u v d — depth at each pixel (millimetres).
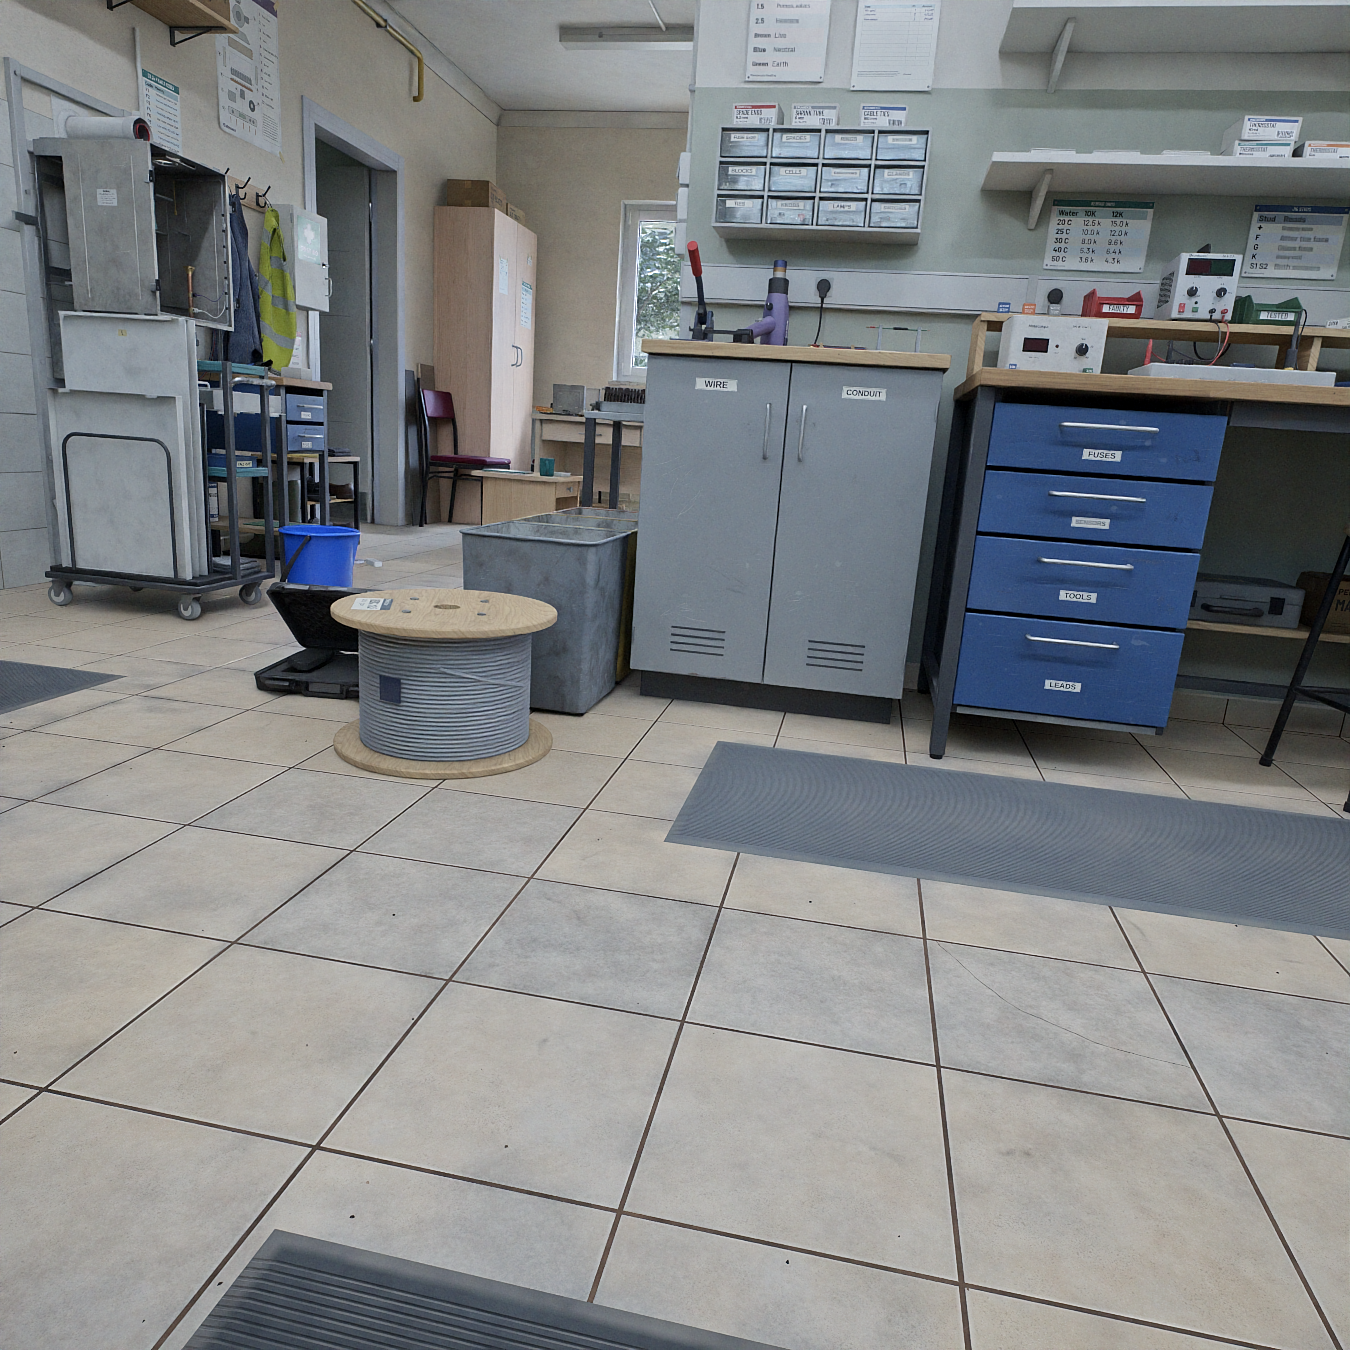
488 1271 791
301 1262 782
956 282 2535
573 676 2292
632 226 6992
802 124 2439
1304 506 2533
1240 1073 1123
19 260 3259
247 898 1363
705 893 1474
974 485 2045
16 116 3165
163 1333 720
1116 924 1467
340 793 1761
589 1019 1138
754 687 2497
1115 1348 761
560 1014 1144
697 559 2389
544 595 2255
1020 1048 1141
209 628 2978
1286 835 1870
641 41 5287
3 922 1257
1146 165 2209
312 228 4646
